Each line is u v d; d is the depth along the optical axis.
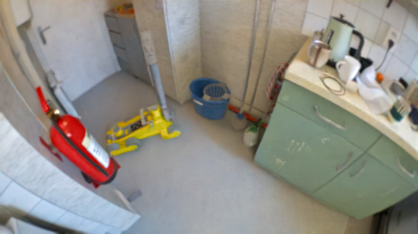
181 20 1.181
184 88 1.637
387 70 0.595
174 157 1.340
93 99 1.864
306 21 0.827
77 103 1.826
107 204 0.686
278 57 1.123
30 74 0.786
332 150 0.653
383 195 0.502
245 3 1.016
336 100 0.508
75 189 0.492
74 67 1.679
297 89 0.626
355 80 0.550
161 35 1.205
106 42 1.909
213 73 1.680
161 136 1.484
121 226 0.867
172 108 1.572
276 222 0.952
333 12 0.675
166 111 1.369
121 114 1.676
